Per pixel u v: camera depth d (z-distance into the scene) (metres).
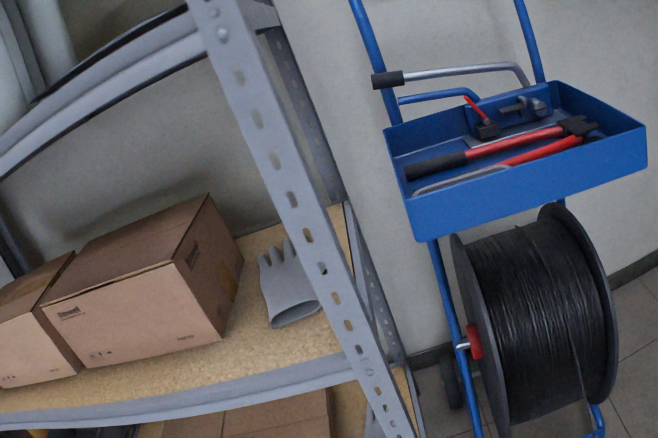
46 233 0.959
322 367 0.493
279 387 0.510
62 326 0.604
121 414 0.539
